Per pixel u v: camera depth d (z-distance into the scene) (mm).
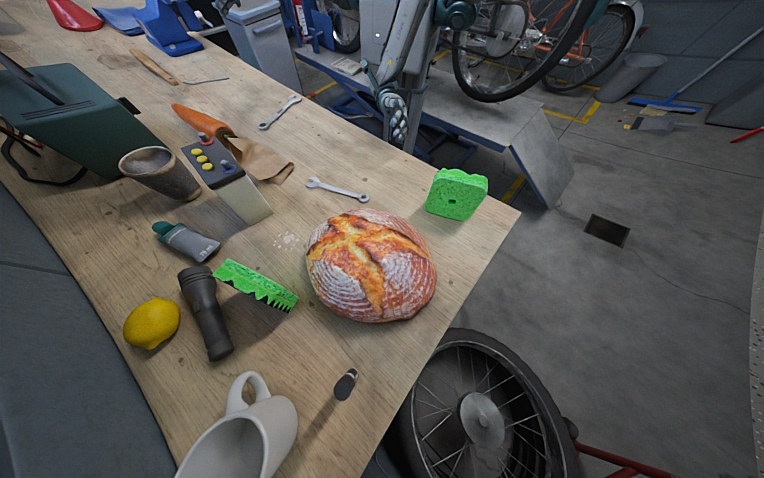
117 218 444
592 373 1080
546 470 772
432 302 357
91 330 330
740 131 1932
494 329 1169
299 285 373
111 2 967
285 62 1781
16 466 206
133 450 255
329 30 1779
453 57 1351
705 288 1298
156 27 759
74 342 302
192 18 801
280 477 259
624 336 1164
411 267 293
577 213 1562
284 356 318
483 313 1210
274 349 323
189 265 393
